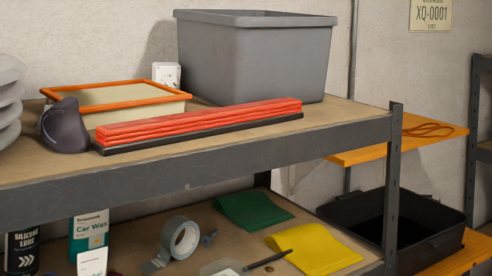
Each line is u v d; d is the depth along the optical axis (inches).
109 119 33.79
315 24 41.61
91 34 44.37
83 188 25.34
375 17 67.82
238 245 42.41
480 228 84.51
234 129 33.57
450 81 79.68
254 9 55.26
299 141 34.29
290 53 40.75
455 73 80.46
